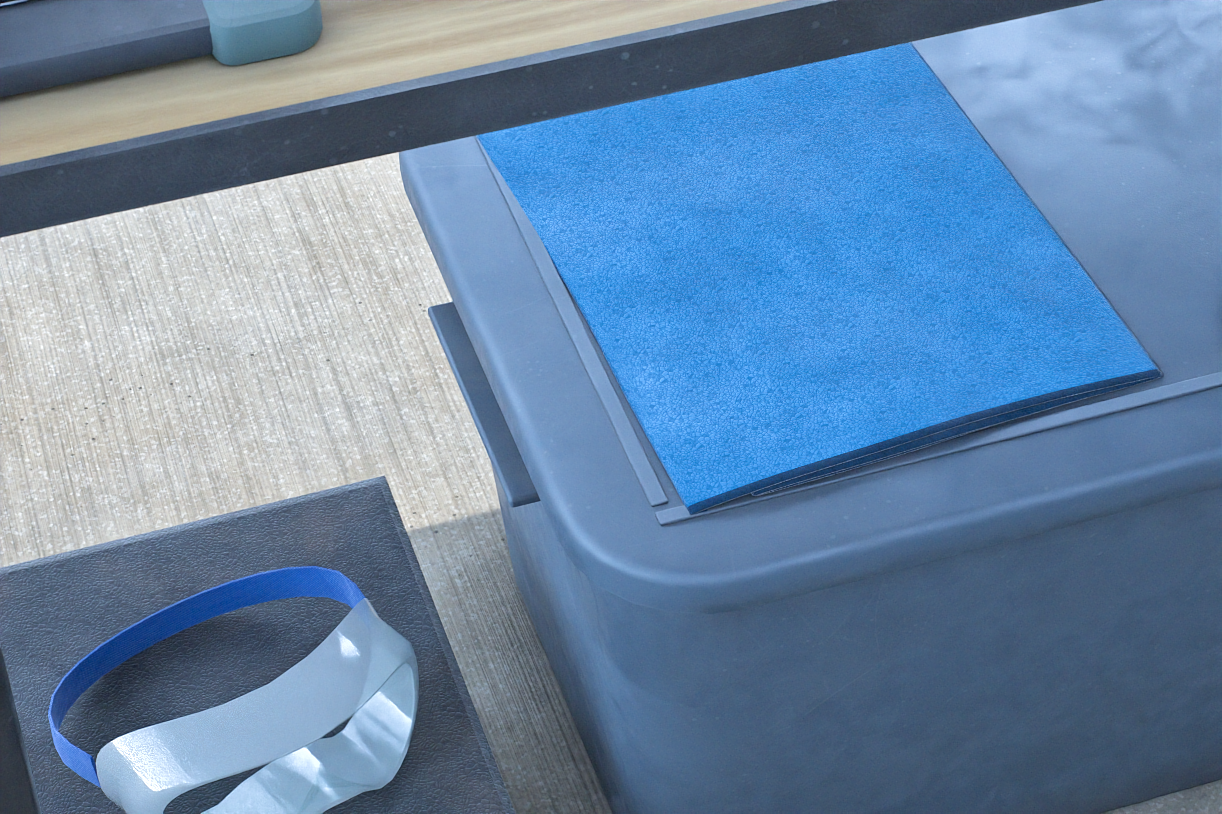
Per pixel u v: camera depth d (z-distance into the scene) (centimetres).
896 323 128.8
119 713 139.1
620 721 133.4
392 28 72.4
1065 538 126.4
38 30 70.4
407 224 181.6
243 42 70.7
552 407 125.8
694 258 132.3
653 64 72.3
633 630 125.2
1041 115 140.3
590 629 133.2
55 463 166.4
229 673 140.8
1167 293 130.7
